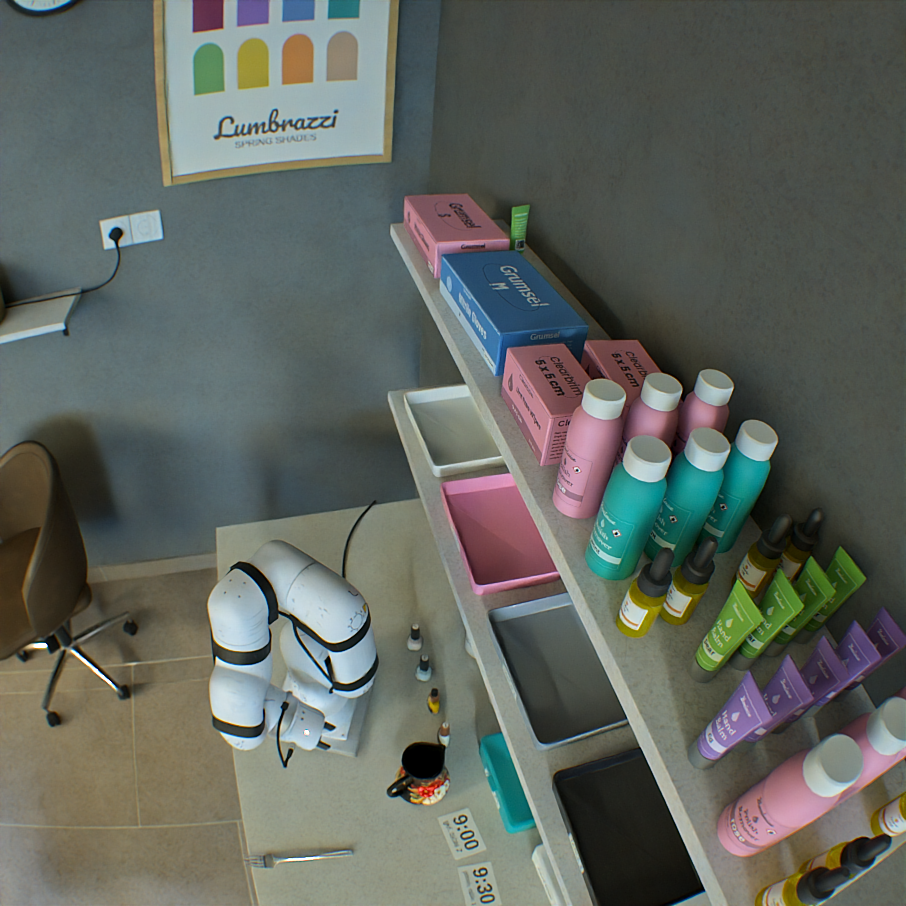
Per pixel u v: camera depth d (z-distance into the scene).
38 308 1.365
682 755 0.397
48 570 1.377
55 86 1.068
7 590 1.506
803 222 0.447
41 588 1.367
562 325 0.710
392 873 0.919
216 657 0.811
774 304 0.507
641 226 0.693
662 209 0.645
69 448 1.769
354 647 0.815
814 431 0.483
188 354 1.706
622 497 0.458
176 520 2.106
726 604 0.409
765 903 0.291
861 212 0.382
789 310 0.489
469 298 0.760
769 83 0.432
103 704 1.802
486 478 1.100
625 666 0.454
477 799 1.040
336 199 1.538
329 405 1.979
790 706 0.345
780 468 0.534
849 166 0.379
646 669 0.453
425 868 0.931
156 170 1.325
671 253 0.647
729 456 0.491
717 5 0.454
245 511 2.173
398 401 1.288
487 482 1.105
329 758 1.079
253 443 1.989
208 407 1.847
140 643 2.010
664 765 0.392
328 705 1.069
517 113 0.965
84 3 0.953
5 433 1.644
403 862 0.937
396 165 1.519
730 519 0.511
